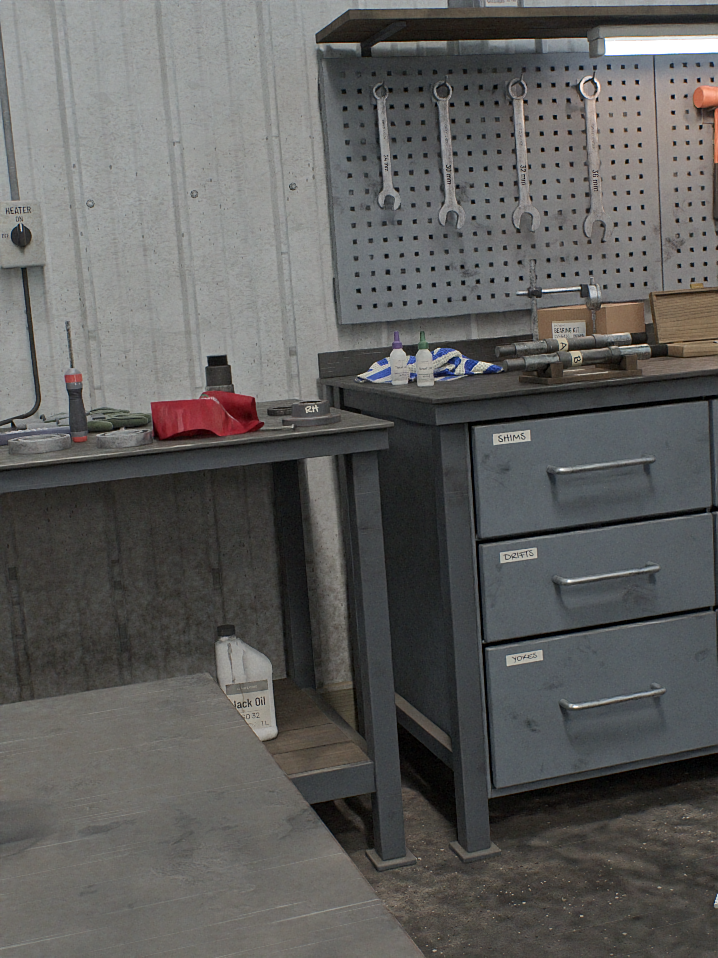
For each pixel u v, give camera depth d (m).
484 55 3.108
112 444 2.336
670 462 2.575
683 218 3.315
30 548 2.985
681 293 3.027
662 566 2.597
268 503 3.136
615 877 2.442
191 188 2.999
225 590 3.133
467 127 3.116
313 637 3.195
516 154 3.115
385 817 2.543
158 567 3.078
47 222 2.913
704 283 3.355
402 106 3.062
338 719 2.855
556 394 2.478
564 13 2.915
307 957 0.520
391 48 3.100
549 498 2.506
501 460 2.467
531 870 2.496
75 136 2.895
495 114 3.133
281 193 3.043
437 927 2.305
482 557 2.480
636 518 2.601
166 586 3.089
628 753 2.624
